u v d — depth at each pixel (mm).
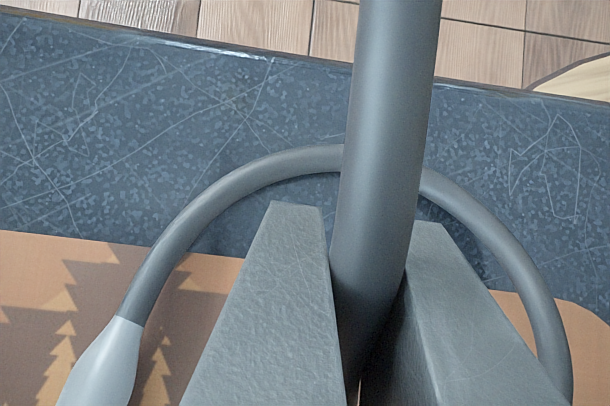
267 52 213
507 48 1128
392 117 66
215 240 197
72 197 194
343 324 73
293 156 197
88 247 190
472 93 217
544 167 215
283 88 208
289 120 206
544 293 186
